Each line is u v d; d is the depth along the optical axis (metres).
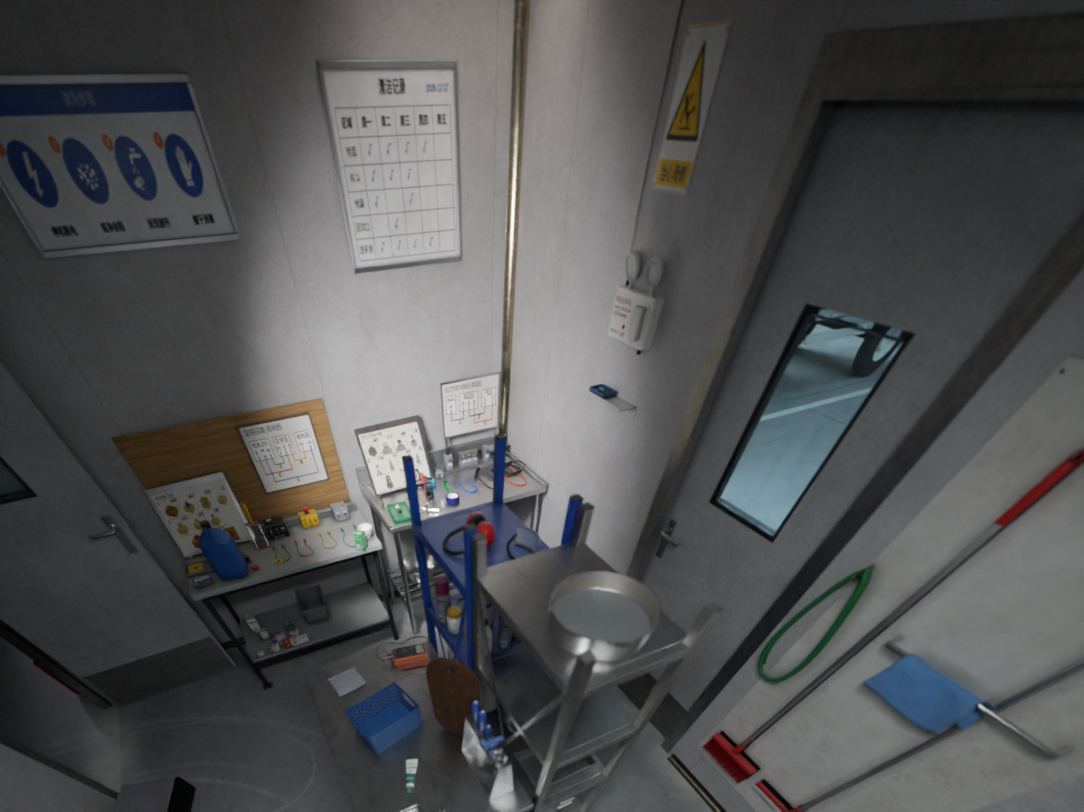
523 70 1.582
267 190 1.560
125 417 1.869
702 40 1.111
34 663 2.527
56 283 1.521
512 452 2.666
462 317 2.108
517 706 1.323
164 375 1.819
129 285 1.594
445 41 1.476
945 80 0.822
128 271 1.568
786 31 0.979
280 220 1.627
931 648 1.190
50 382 1.697
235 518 2.245
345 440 2.312
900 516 1.142
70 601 2.120
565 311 1.860
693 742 2.246
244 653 2.505
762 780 1.921
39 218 1.405
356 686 1.694
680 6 1.121
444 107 1.582
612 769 1.518
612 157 1.429
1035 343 0.853
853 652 1.341
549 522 2.613
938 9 0.802
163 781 2.228
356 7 1.357
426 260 1.883
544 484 2.444
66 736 2.601
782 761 1.784
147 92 1.317
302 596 2.813
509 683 1.375
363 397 2.192
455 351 2.208
